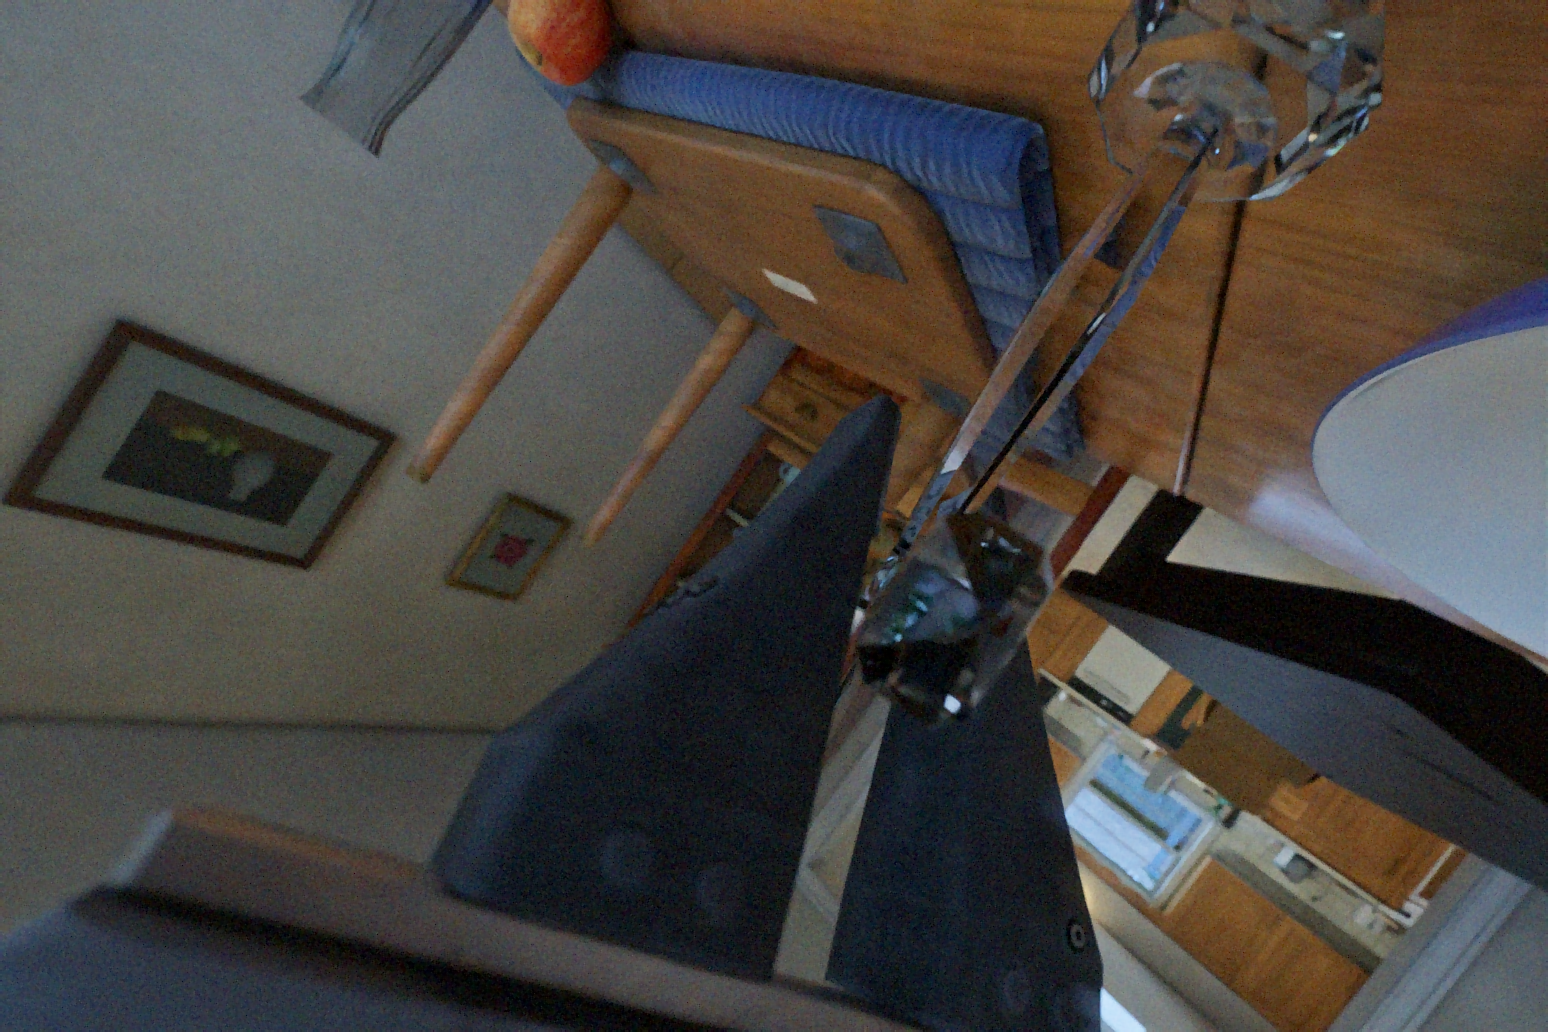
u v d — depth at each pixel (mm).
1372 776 1278
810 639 72
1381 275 299
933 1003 70
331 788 1851
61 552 1383
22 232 1123
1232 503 614
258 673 1812
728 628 66
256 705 1857
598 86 582
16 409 1228
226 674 1753
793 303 725
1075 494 928
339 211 1404
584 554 2425
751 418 2669
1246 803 3518
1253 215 314
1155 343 457
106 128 1126
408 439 1759
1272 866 5469
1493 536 308
